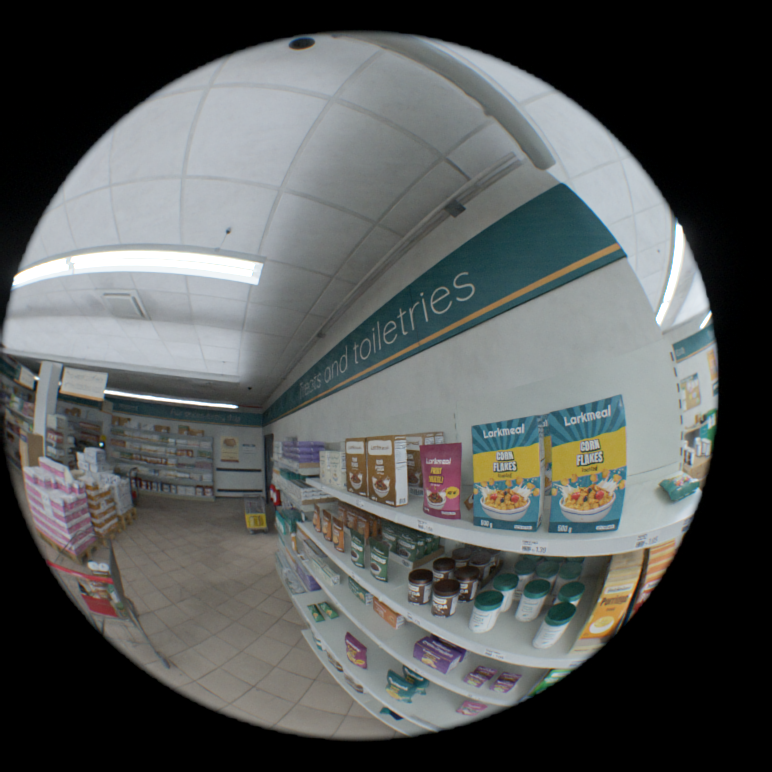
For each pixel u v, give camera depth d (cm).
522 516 37.5
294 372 364.7
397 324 140.7
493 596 33.3
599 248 35.2
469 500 67.3
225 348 273.9
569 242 46.4
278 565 214.6
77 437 282.8
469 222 91.5
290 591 164.0
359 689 34.7
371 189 88.6
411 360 128.8
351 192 90.5
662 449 16.4
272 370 377.7
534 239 60.4
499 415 78.0
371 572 72.9
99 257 48.8
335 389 212.2
